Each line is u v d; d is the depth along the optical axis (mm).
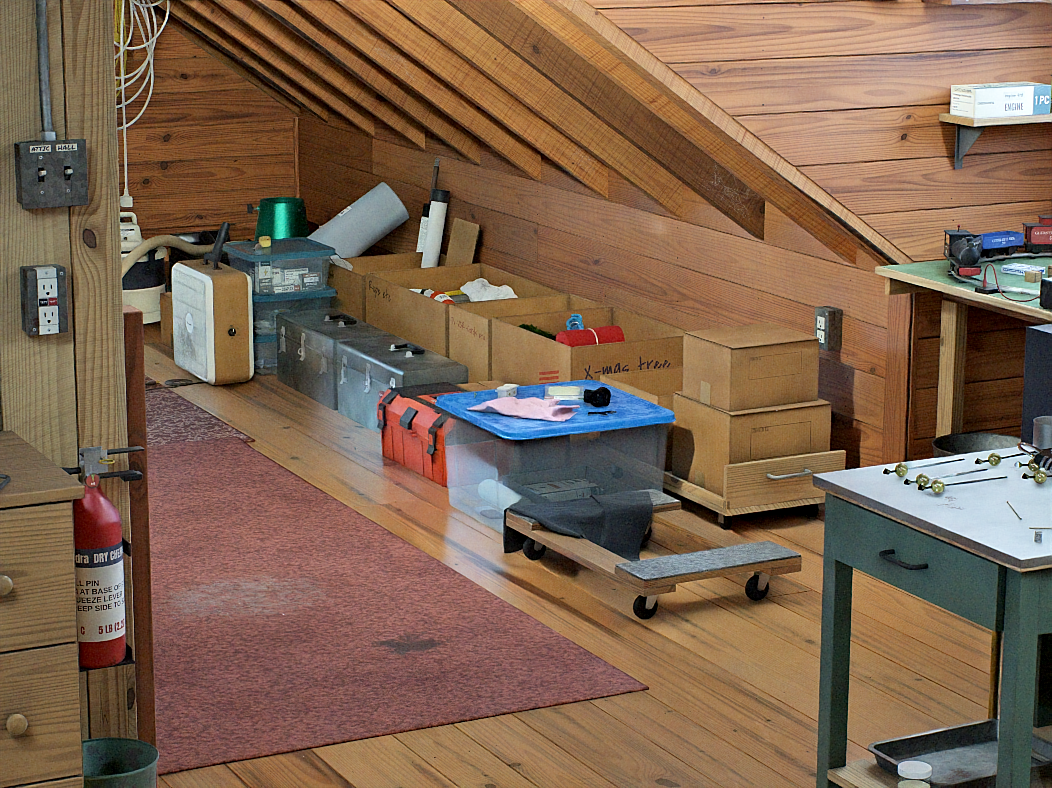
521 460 7199
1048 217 6547
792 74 6208
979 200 6558
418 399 7291
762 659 5631
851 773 4241
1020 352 6727
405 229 9407
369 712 5266
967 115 6359
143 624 4608
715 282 7417
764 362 6613
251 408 8071
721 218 7350
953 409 6519
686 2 6025
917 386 6588
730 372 6566
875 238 6433
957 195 6521
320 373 8066
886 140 6381
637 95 6328
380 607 5981
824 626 4225
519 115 7755
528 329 7614
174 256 9714
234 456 7423
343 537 6574
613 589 6149
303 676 5489
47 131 4206
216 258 8407
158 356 8867
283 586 6145
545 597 6084
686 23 6037
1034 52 6543
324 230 9171
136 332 4485
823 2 6211
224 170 10181
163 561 6352
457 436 7058
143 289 9187
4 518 3898
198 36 9963
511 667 5554
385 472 7267
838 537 4135
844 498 4104
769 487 6628
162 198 10082
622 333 7382
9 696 3962
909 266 6434
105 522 4297
